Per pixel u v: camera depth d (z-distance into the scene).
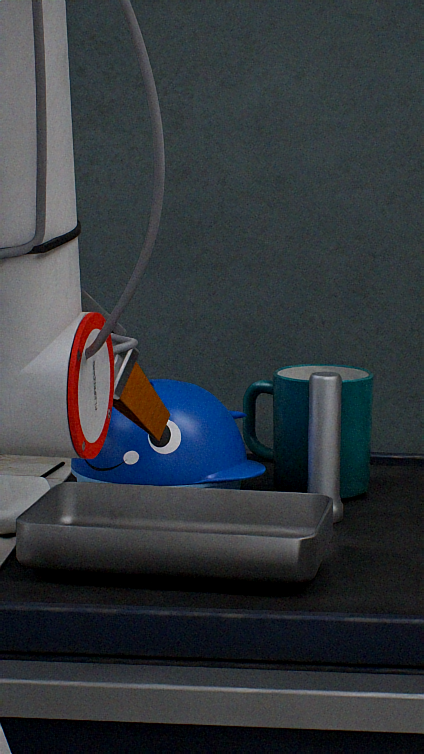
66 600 1.118
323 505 1.229
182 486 1.276
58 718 1.052
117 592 1.136
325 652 1.063
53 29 0.880
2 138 0.879
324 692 1.034
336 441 1.301
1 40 0.864
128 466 1.277
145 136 1.522
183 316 1.546
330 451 1.300
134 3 1.503
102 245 1.542
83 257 1.545
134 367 1.161
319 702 1.034
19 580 1.160
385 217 1.515
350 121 1.503
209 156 1.520
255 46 1.500
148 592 1.136
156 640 1.072
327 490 1.305
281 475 1.383
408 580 1.165
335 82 1.499
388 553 1.229
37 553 1.150
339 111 1.503
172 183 1.527
